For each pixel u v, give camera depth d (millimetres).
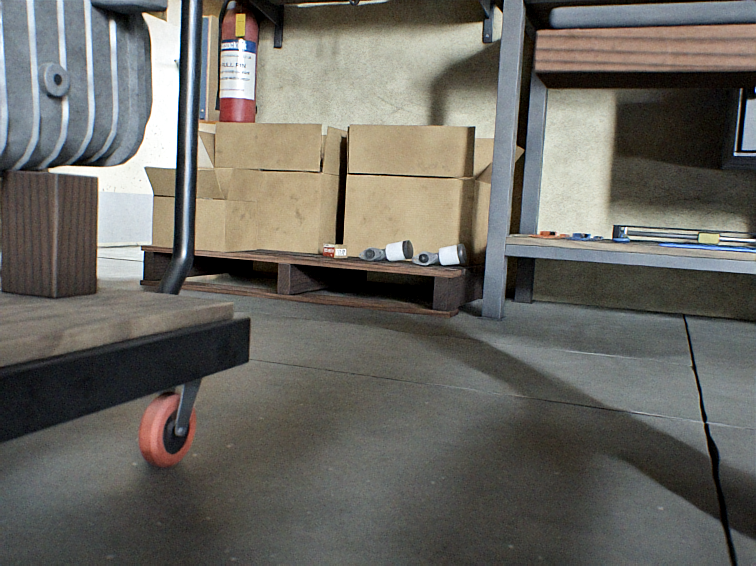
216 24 6444
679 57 643
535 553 623
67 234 745
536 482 790
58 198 730
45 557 569
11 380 516
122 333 635
